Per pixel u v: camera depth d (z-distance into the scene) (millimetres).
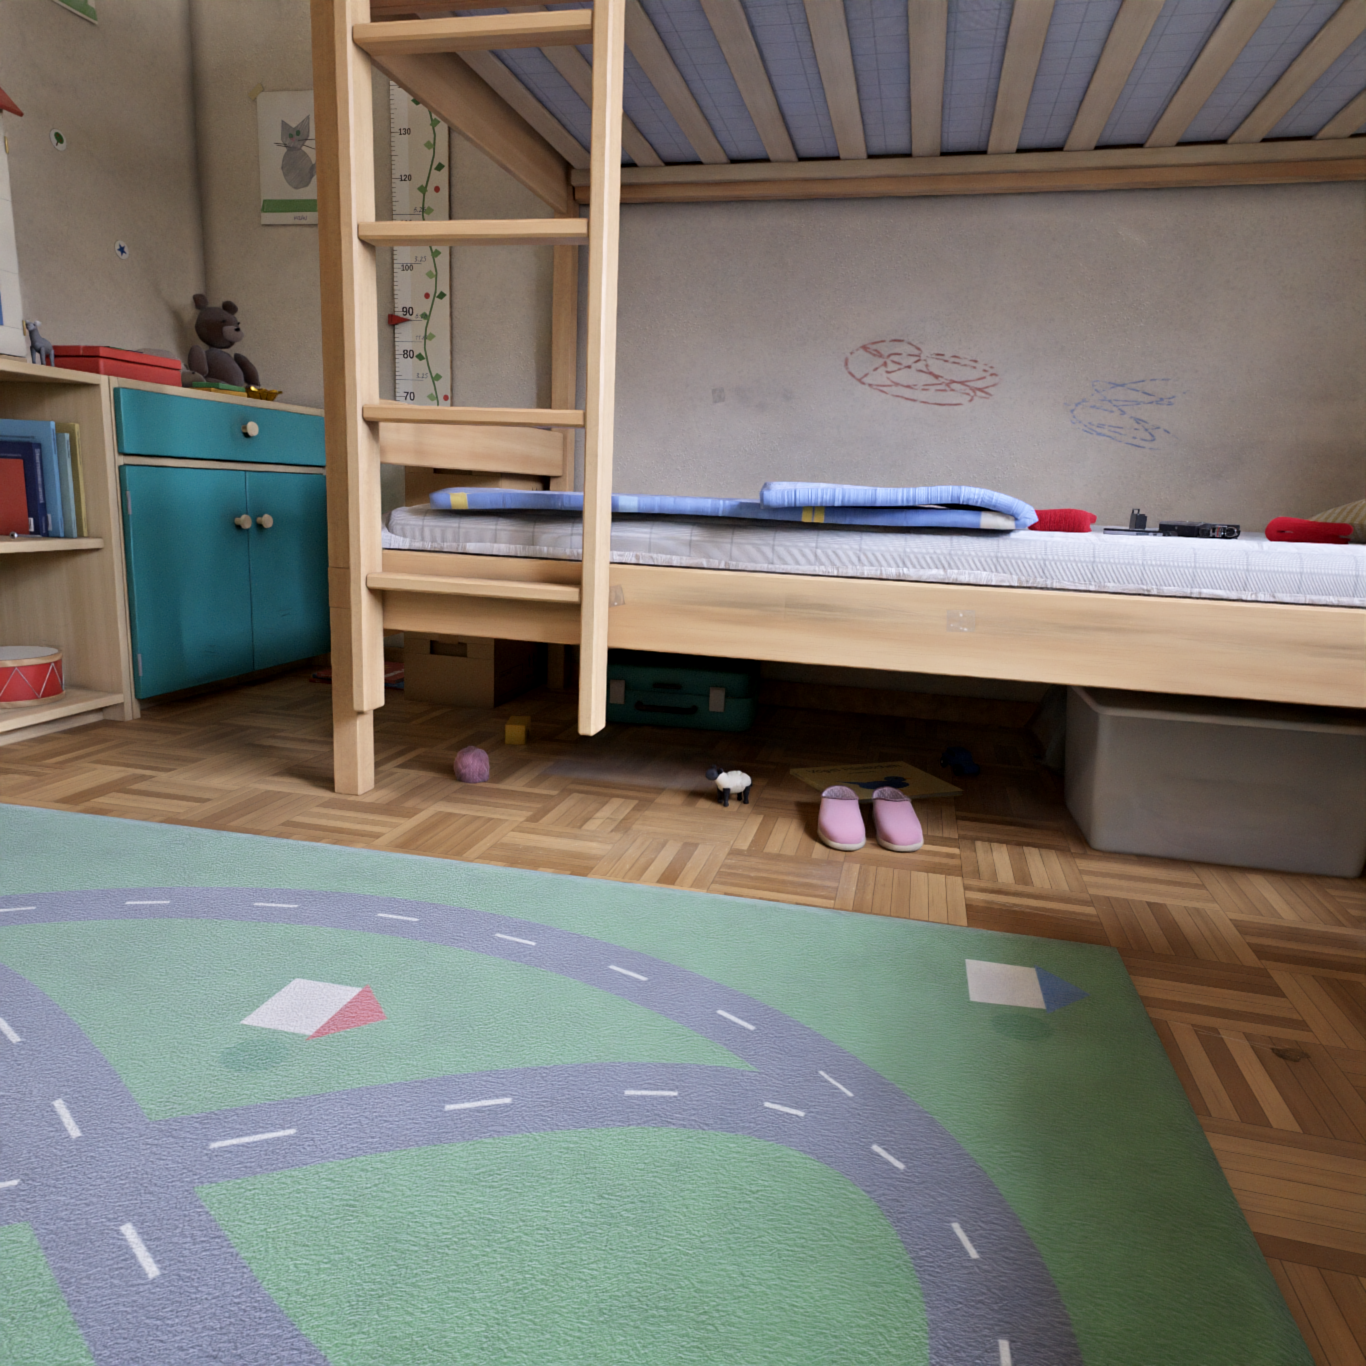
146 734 1864
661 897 1192
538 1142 748
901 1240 667
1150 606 1243
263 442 2248
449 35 1274
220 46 2410
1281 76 1606
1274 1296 631
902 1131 780
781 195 2116
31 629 1964
